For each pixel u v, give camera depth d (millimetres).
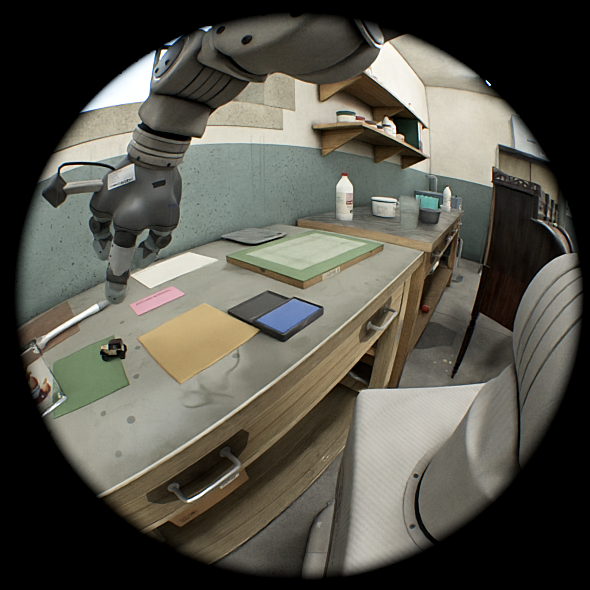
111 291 206
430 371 1526
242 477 722
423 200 1720
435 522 116
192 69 113
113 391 285
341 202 1253
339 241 850
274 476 775
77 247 565
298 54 85
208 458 313
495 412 124
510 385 124
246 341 412
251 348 396
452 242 2467
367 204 1960
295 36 68
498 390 138
